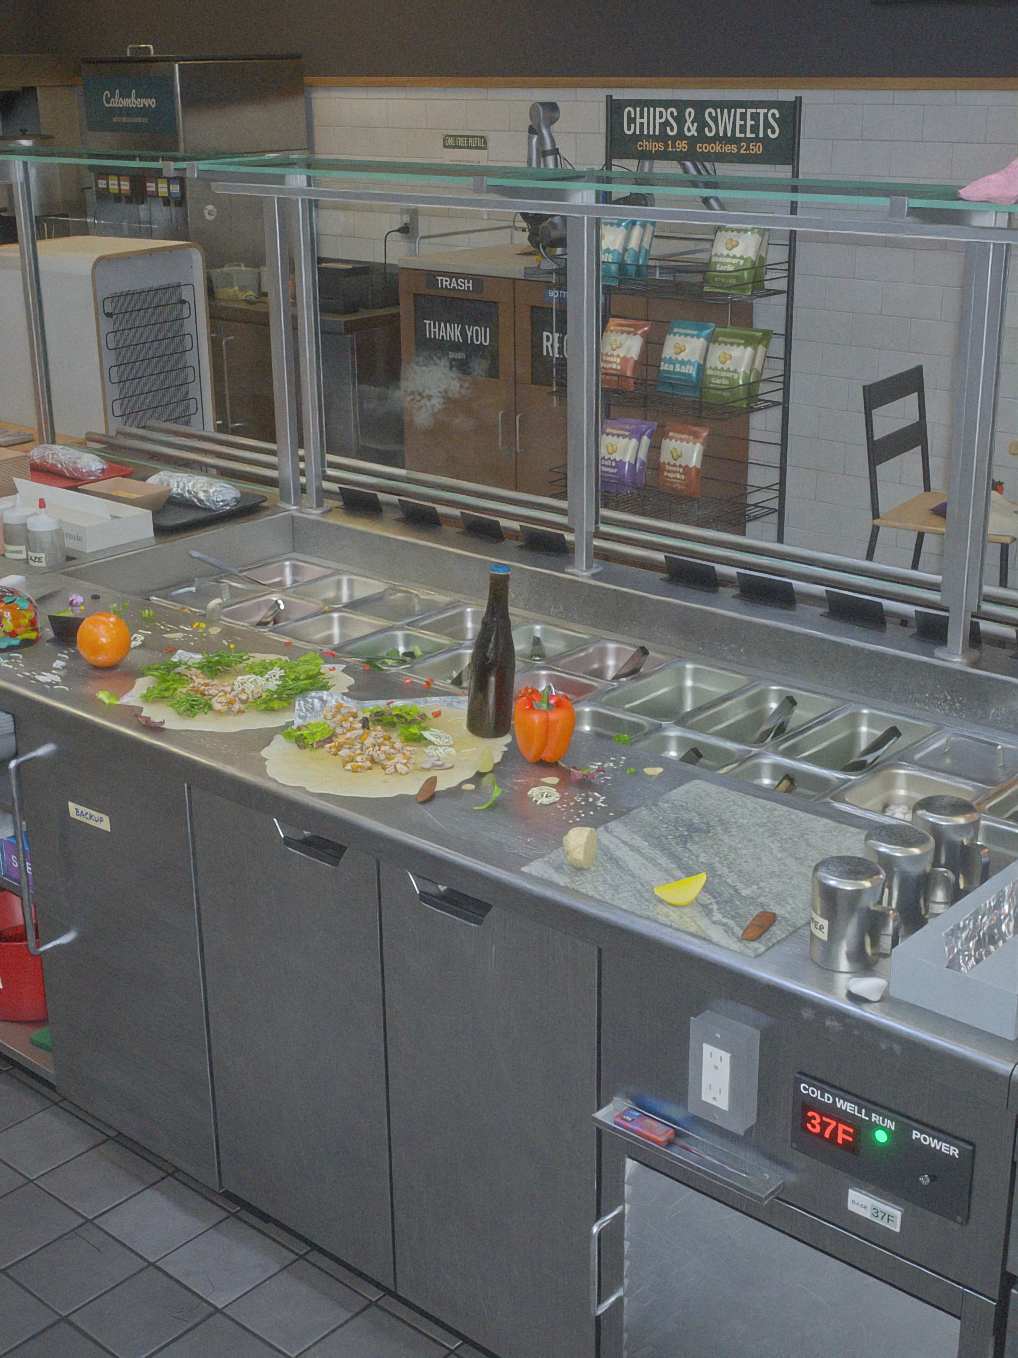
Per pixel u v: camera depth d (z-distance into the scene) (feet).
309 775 7.417
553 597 10.311
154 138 21.168
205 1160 8.630
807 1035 5.858
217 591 10.988
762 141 14.201
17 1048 9.859
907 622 17.812
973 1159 5.535
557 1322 7.136
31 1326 8.294
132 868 8.382
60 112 25.011
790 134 14.016
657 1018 6.306
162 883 8.240
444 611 10.493
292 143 22.117
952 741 8.472
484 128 20.626
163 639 9.177
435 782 7.259
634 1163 6.653
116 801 8.322
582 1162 6.779
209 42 23.382
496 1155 7.119
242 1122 8.328
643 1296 6.774
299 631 10.335
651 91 18.948
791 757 8.284
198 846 7.972
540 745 7.419
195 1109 8.569
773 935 6.020
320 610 10.550
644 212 8.508
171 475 11.934
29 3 25.547
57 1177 9.392
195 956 8.214
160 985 8.487
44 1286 8.562
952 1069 5.378
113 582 10.715
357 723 7.864
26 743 8.738
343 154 22.277
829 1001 5.645
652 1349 6.838
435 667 9.676
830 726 8.733
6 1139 9.728
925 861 5.945
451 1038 7.117
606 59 19.228
